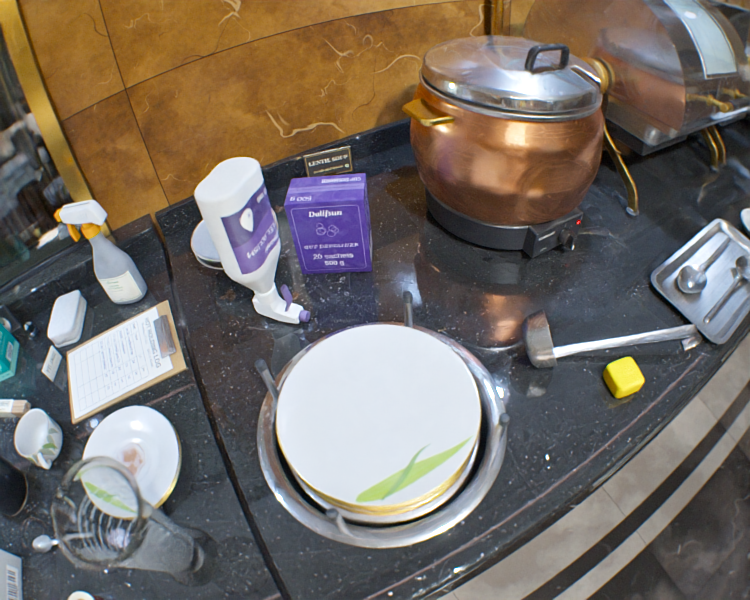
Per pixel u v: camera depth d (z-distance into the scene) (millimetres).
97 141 691
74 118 634
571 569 1129
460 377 572
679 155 996
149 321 721
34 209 3204
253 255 571
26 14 445
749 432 1307
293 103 866
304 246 725
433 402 559
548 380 609
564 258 762
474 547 469
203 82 736
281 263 797
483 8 897
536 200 648
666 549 1103
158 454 547
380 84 933
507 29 969
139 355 674
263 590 444
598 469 514
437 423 538
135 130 724
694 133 1089
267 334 696
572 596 1069
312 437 535
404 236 821
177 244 859
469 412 539
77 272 770
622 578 1075
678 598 977
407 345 614
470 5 878
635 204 807
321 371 596
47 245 820
